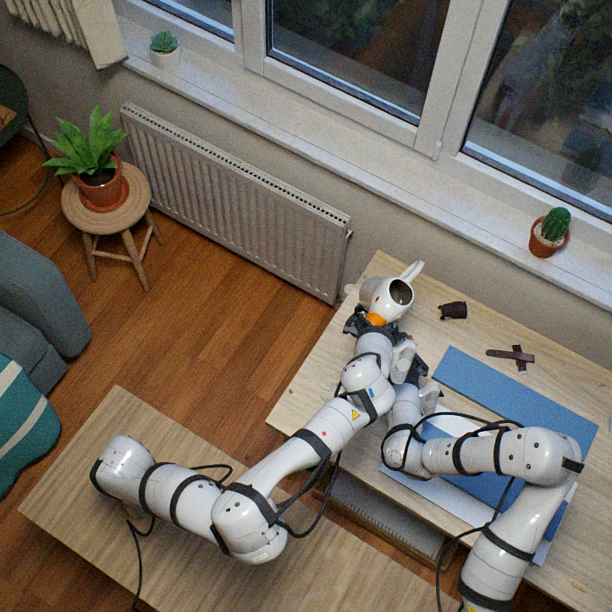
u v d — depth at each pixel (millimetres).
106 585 2197
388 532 2260
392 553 2259
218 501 1098
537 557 1664
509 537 1231
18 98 2354
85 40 1934
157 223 2778
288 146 1963
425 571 2237
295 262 2391
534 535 1229
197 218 2537
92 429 1761
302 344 2568
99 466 1397
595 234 1797
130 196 2327
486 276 2001
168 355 2537
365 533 2284
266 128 1979
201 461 1733
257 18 1814
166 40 1993
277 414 1807
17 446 2159
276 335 2581
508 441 1242
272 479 1102
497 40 1542
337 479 2322
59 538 1646
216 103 2014
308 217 2125
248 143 2125
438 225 1938
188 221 2588
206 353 2544
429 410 1617
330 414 1205
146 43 2108
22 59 2472
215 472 1722
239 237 2482
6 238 2031
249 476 1120
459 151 1865
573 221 1804
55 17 2032
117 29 1956
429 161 1919
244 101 2020
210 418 2439
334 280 2343
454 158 1859
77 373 2499
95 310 2608
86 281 2659
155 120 2213
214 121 2131
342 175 1933
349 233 2104
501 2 1438
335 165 1929
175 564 1627
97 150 2198
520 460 1210
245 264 2707
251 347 2558
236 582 1614
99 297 2631
